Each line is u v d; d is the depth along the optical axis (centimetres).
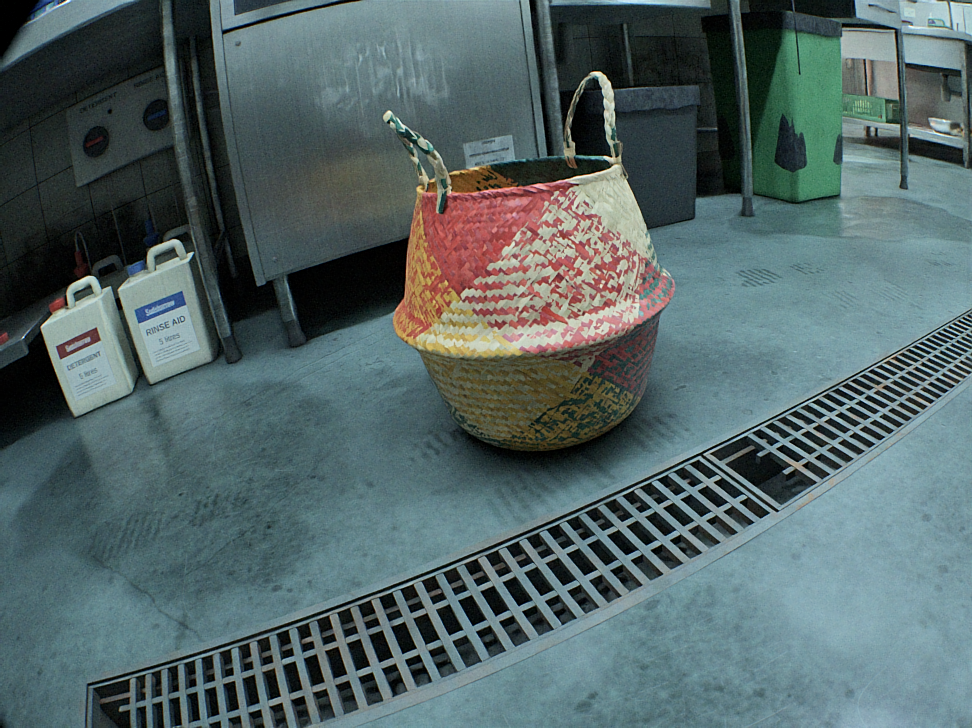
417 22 98.9
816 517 59.2
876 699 38.7
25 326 97.0
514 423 69.6
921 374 81.7
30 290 127.7
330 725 42.5
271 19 93.4
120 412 102.1
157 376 111.9
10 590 53.6
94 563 60.6
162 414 98.4
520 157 121.6
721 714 41.1
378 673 48.0
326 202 106.0
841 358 88.5
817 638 45.8
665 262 136.5
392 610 57.5
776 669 43.9
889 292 110.7
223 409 96.8
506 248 59.8
